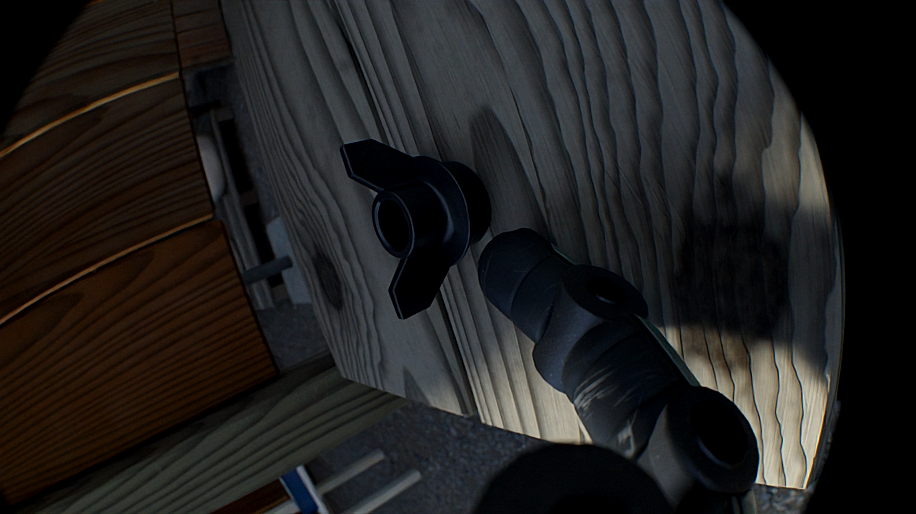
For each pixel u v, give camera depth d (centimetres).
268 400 24.0
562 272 7.1
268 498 414.1
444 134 10.3
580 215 8.1
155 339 22.6
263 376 26.5
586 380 6.0
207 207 24.3
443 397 15.9
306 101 15.5
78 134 18.4
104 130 19.6
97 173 19.7
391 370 18.8
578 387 6.1
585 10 5.6
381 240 10.5
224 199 216.4
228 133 208.4
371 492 249.7
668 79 5.1
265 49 16.7
